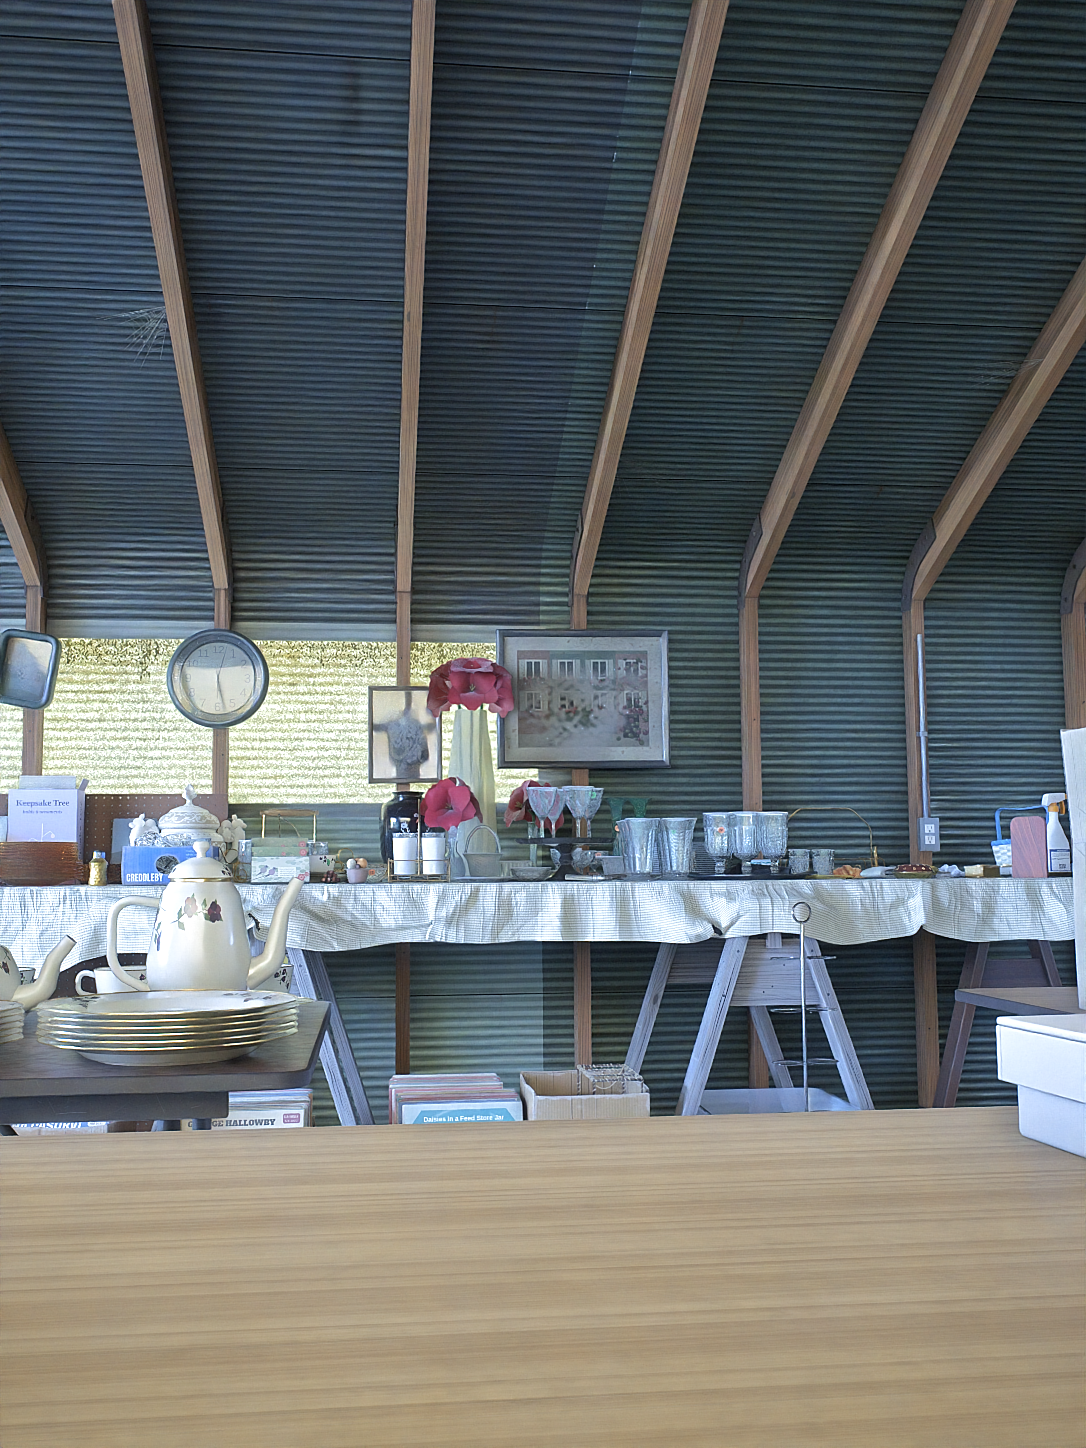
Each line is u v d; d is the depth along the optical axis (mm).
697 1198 298
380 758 4695
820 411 4087
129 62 2958
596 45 3135
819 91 3278
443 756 4829
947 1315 218
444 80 3199
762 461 4490
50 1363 200
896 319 3955
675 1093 4807
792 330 3974
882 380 4182
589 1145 356
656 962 4660
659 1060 4815
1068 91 3308
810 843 4951
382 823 4504
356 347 3939
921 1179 314
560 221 3579
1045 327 3995
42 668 4583
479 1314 221
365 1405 183
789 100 3295
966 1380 191
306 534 4704
